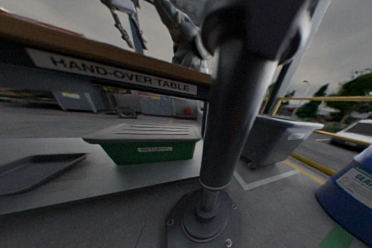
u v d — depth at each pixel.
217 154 0.223
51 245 0.357
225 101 0.165
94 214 0.461
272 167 1.085
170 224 0.436
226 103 0.166
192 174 0.550
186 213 0.445
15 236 0.365
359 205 0.506
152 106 2.696
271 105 1.723
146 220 0.468
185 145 0.590
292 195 0.743
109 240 0.389
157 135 0.541
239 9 0.098
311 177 1.006
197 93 0.318
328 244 0.479
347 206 0.551
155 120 2.394
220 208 0.488
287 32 0.091
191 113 3.455
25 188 0.332
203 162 0.263
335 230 0.545
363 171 0.528
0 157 0.476
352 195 0.540
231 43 0.130
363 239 0.498
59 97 1.858
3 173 0.396
